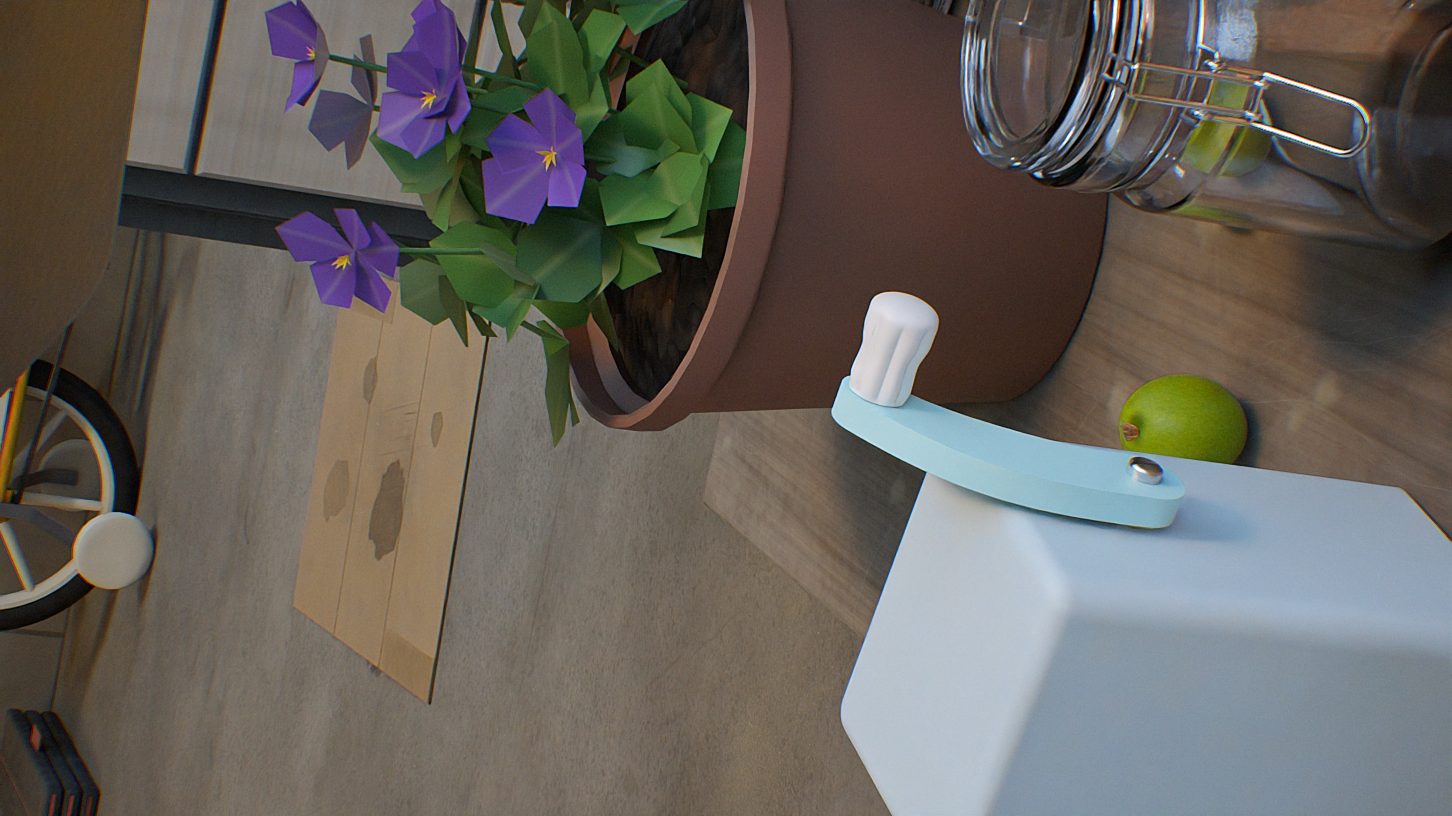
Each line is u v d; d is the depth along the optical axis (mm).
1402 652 569
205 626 4490
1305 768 576
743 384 730
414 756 3552
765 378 729
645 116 702
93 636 5154
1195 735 564
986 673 560
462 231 717
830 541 867
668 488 2957
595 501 3129
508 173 702
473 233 716
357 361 3940
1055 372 762
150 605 4815
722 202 702
